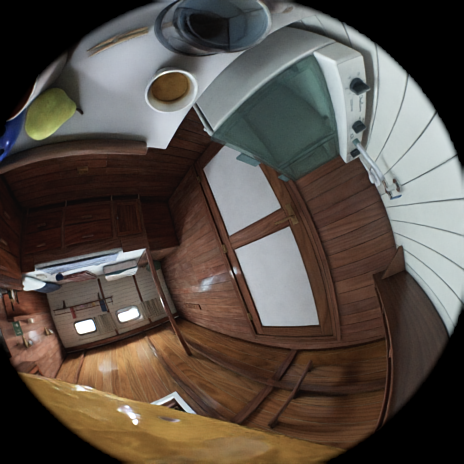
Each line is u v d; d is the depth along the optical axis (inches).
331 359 22.09
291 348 35.96
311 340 30.58
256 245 42.48
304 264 32.34
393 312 7.41
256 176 38.47
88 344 47.09
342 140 12.26
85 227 38.82
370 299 19.48
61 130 2.76
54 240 27.70
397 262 12.44
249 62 5.43
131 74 2.72
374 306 18.40
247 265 46.04
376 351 12.91
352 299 23.10
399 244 12.99
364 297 20.76
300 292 33.95
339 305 25.59
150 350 54.50
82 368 25.29
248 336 49.80
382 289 12.83
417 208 5.30
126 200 55.10
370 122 6.93
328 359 22.81
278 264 38.05
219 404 20.28
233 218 47.25
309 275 31.47
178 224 73.99
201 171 54.61
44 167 15.73
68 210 34.21
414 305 4.68
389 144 6.01
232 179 44.80
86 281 65.44
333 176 23.71
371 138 9.23
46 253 24.18
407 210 7.86
